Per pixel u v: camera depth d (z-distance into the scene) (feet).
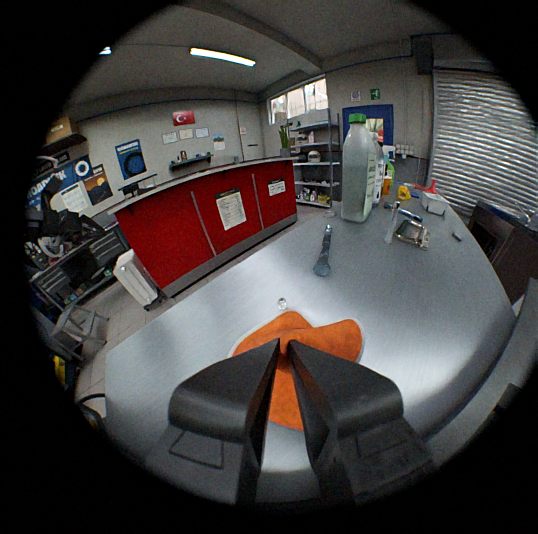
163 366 0.305
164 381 0.259
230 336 0.454
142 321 2.987
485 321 0.259
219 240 4.903
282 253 0.884
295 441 0.166
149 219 2.835
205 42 2.132
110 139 3.112
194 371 0.320
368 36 2.220
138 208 2.500
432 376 0.221
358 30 2.012
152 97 3.757
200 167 8.510
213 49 2.712
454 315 0.354
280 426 0.203
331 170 7.799
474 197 3.608
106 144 3.044
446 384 0.178
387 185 1.853
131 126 3.755
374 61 3.337
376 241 0.899
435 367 0.239
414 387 0.219
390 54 2.634
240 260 5.676
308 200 10.355
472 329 0.269
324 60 4.615
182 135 6.519
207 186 3.935
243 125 9.489
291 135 9.472
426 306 0.440
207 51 2.636
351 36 2.461
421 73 2.458
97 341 1.615
